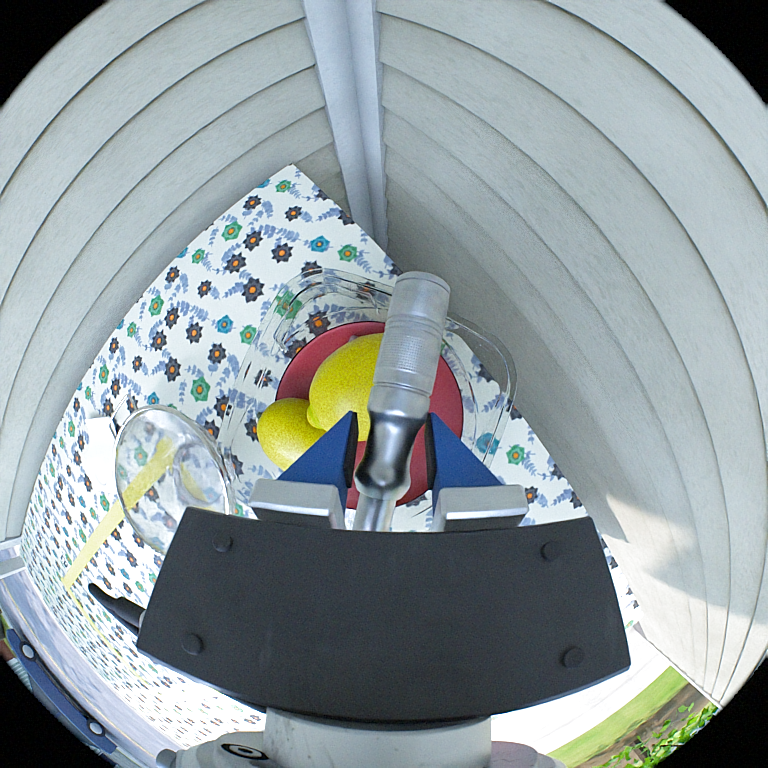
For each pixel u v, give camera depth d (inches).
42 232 8.30
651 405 15.24
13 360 10.88
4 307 8.16
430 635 2.14
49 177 6.18
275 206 18.82
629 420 18.09
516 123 10.31
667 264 8.78
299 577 2.62
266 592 2.44
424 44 9.22
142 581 17.26
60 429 18.36
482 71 8.87
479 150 14.04
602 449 24.82
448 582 2.59
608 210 9.92
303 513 3.40
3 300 7.83
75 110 4.51
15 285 8.33
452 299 35.36
